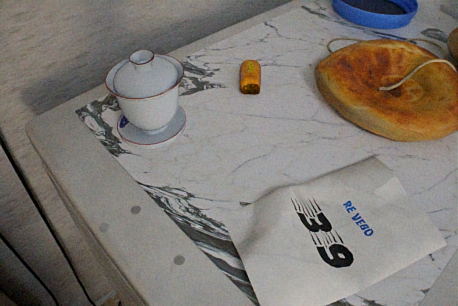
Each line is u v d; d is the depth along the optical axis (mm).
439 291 324
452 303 315
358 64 516
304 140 466
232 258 354
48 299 915
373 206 386
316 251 349
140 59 421
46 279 869
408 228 362
